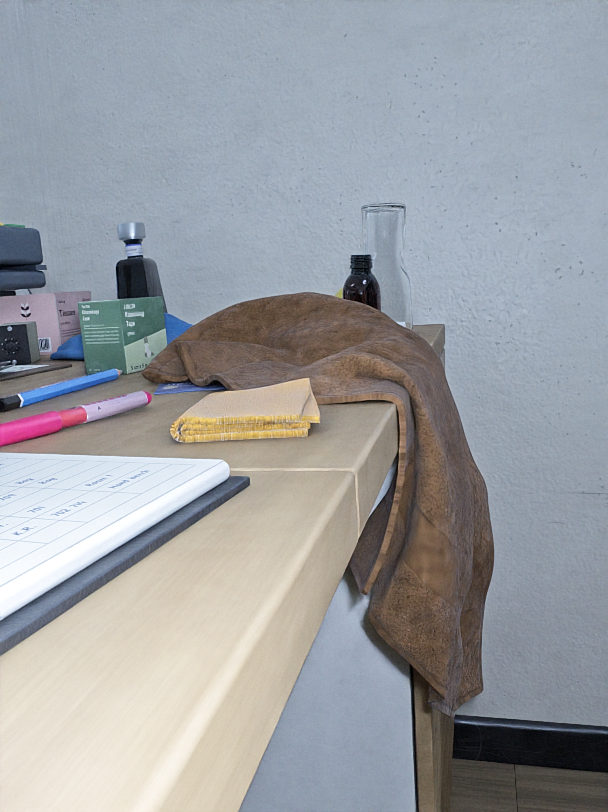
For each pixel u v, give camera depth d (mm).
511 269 1042
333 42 1041
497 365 1073
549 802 1087
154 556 209
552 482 1087
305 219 1100
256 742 158
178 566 201
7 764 119
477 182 1031
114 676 145
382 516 486
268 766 730
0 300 991
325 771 715
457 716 1194
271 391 435
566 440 1070
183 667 147
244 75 1081
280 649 178
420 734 686
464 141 1024
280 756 724
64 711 134
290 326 658
